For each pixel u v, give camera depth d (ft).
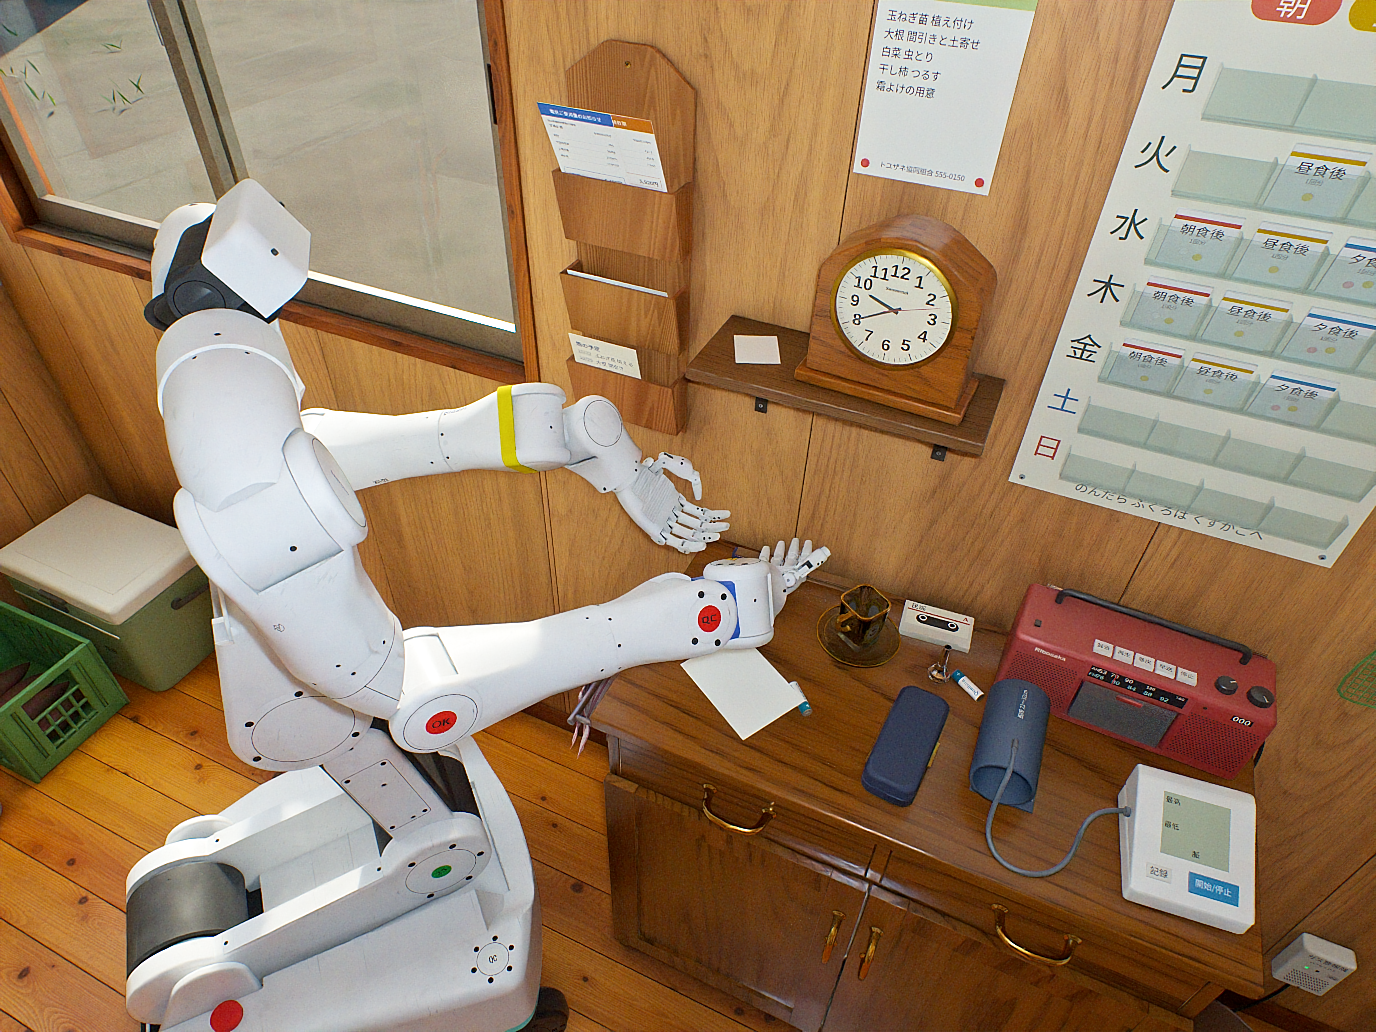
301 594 2.136
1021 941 3.540
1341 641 3.522
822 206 3.344
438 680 2.615
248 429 2.013
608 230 3.652
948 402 3.179
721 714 3.757
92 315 5.941
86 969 5.231
